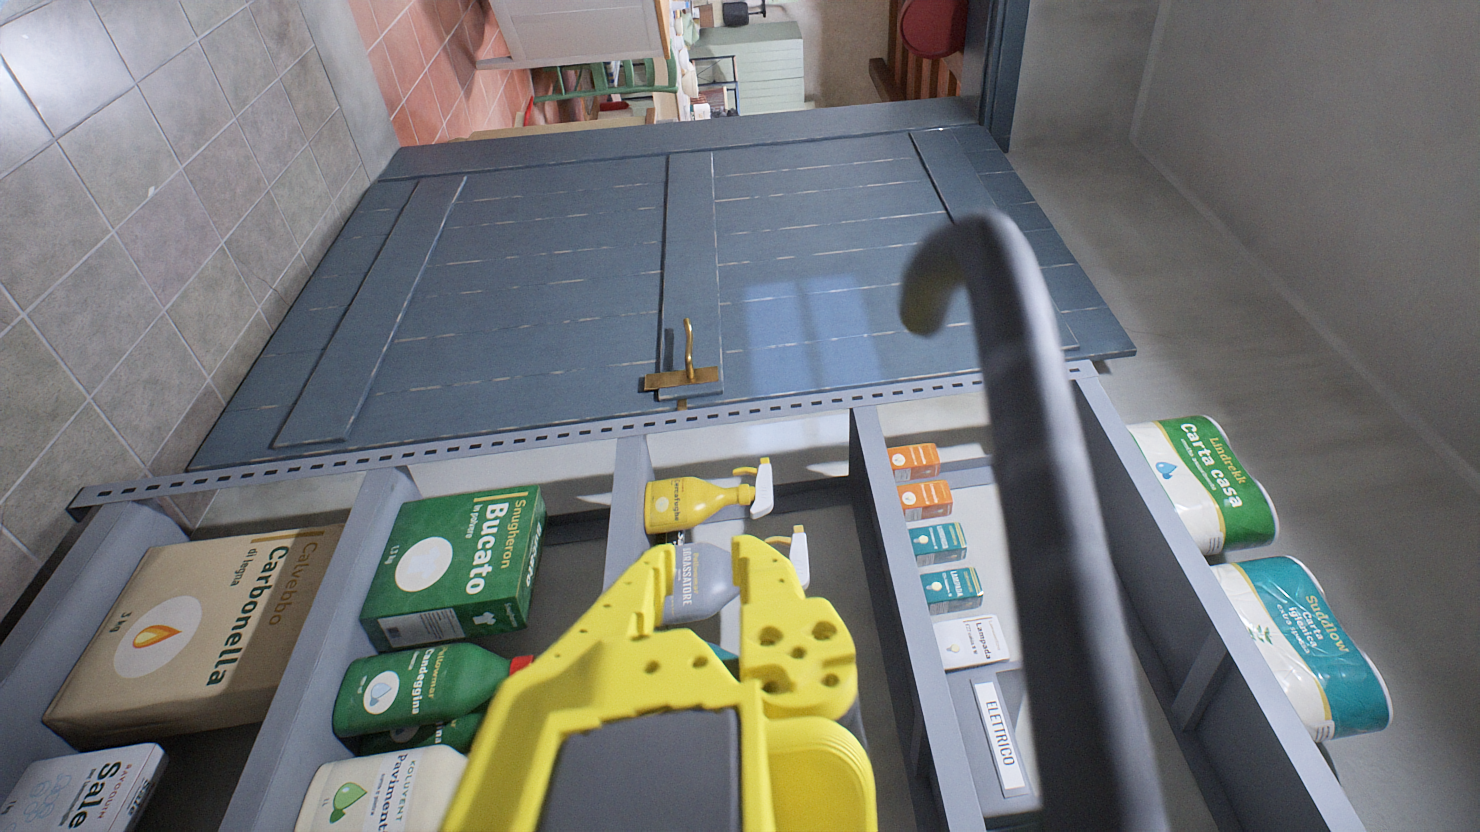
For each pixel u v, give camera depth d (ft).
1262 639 3.427
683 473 4.978
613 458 5.095
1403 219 5.127
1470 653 3.910
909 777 3.529
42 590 3.532
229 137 5.428
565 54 10.981
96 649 3.573
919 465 4.297
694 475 4.962
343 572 3.555
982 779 2.833
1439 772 3.495
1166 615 3.808
